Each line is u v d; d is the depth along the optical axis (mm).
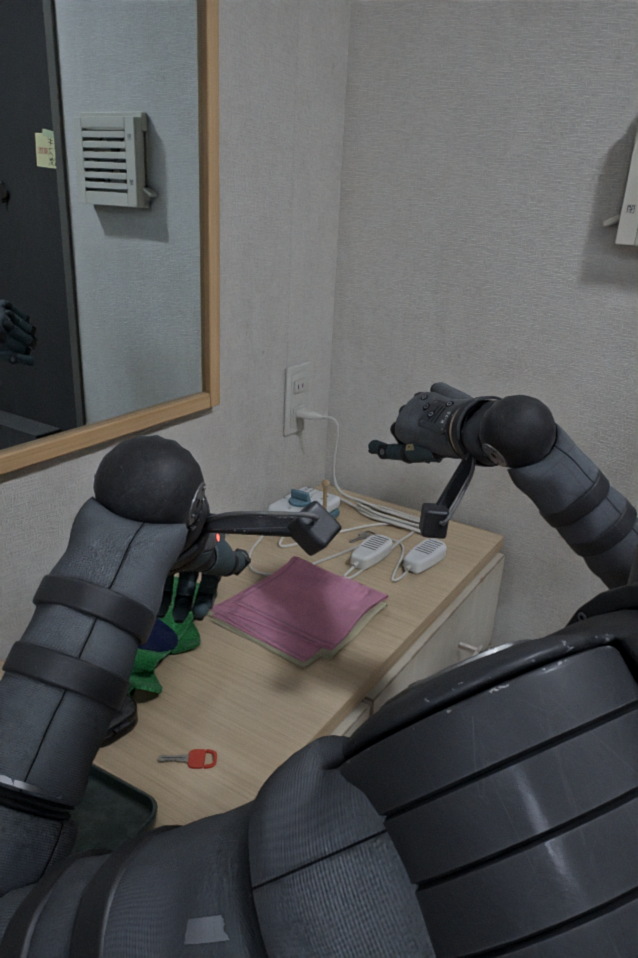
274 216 1068
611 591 253
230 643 873
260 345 1115
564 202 1017
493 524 1224
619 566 612
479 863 169
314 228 1162
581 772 170
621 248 995
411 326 1200
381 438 1295
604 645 221
